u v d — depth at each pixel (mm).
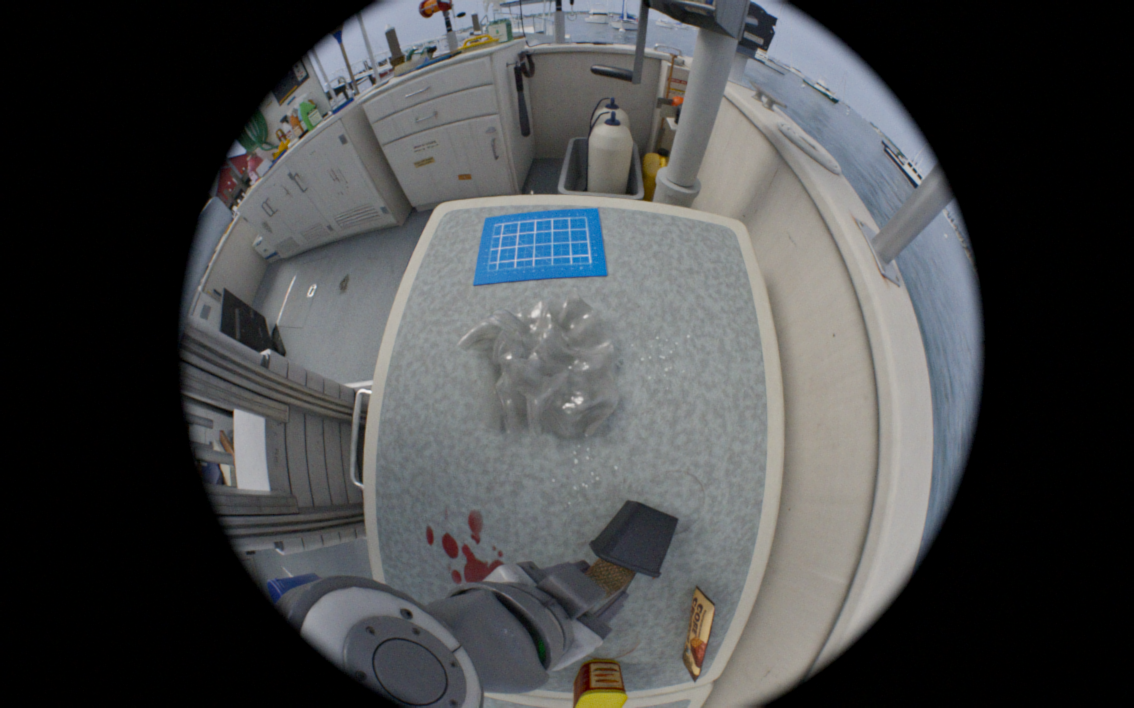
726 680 159
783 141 315
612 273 367
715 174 731
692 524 259
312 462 413
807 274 370
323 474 442
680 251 382
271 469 249
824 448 291
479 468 283
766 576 301
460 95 616
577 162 1202
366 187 883
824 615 105
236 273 832
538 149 1327
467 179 1053
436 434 295
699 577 230
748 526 251
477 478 279
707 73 262
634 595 227
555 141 1271
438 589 218
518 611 82
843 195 263
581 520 265
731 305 353
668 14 145
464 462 285
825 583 151
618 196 909
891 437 139
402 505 260
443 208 423
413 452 285
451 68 483
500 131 821
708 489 273
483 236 389
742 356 328
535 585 123
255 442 249
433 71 480
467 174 1023
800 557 242
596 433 298
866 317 208
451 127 759
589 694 101
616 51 663
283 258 1293
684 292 358
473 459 286
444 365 324
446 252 384
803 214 352
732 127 536
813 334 360
